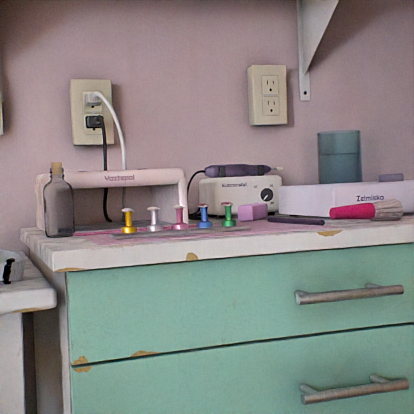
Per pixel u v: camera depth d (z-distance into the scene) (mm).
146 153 1252
